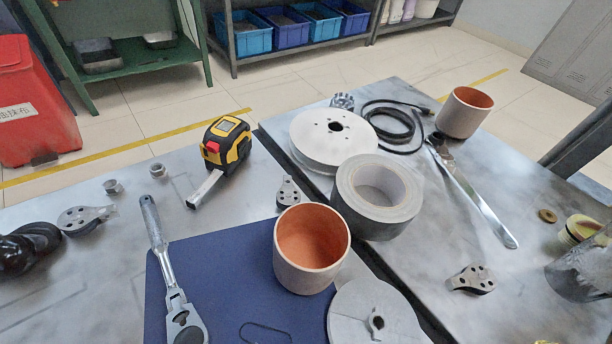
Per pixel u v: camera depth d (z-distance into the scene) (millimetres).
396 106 602
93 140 1424
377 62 2447
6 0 1255
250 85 1952
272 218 370
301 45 2178
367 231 351
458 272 351
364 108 582
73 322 267
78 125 1486
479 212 391
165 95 1757
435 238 381
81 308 276
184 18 1964
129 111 1612
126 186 381
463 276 329
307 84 2051
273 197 397
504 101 2227
